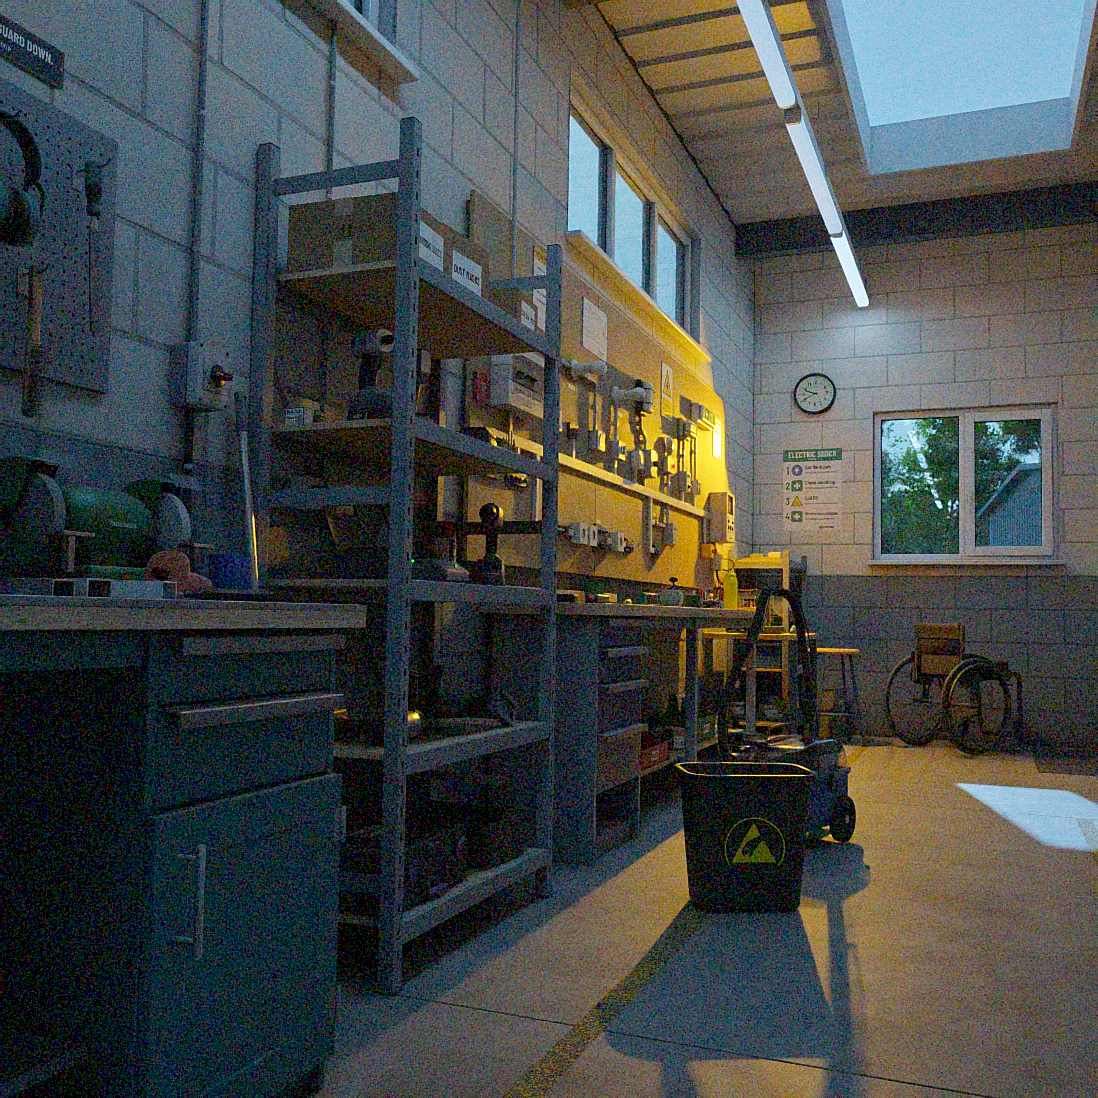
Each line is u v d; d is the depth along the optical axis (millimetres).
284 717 1715
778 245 7305
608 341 4758
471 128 3581
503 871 2783
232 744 1596
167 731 1469
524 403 3694
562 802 3508
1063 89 6038
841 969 2478
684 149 6147
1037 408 7284
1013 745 6691
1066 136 6109
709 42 5091
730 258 7258
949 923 2872
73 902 1466
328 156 2773
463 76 3530
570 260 4440
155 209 2210
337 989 1809
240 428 2389
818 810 3754
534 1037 2048
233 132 2444
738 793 2926
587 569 4492
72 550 1622
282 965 1677
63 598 1254
